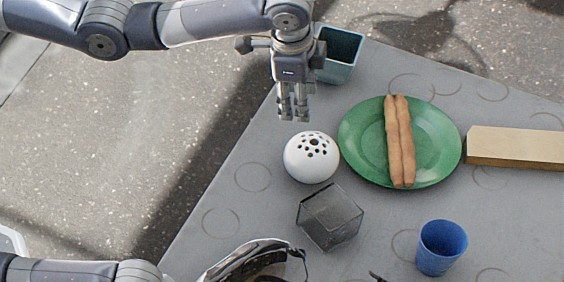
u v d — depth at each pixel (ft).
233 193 5.607
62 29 4.927
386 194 5.437
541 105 5.615
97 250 8.291
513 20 9.014
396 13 9.297
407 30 9.152
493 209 5.273
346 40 5.866
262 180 5.626
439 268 4.975
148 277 4.236
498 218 5.237
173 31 4.666
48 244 8.408
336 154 5.365
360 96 5.864
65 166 8.872
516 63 8.722
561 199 5.242
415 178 5.413
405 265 5.164
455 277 5.077
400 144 5.465
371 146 5.622
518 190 5.316
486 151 5.391
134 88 9.283
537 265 5.042
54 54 9.714
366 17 9.329
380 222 5.340
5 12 4.994
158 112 9.063
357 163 5.525
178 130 8.902
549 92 8.482
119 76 9.403
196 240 5.463
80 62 9.594
